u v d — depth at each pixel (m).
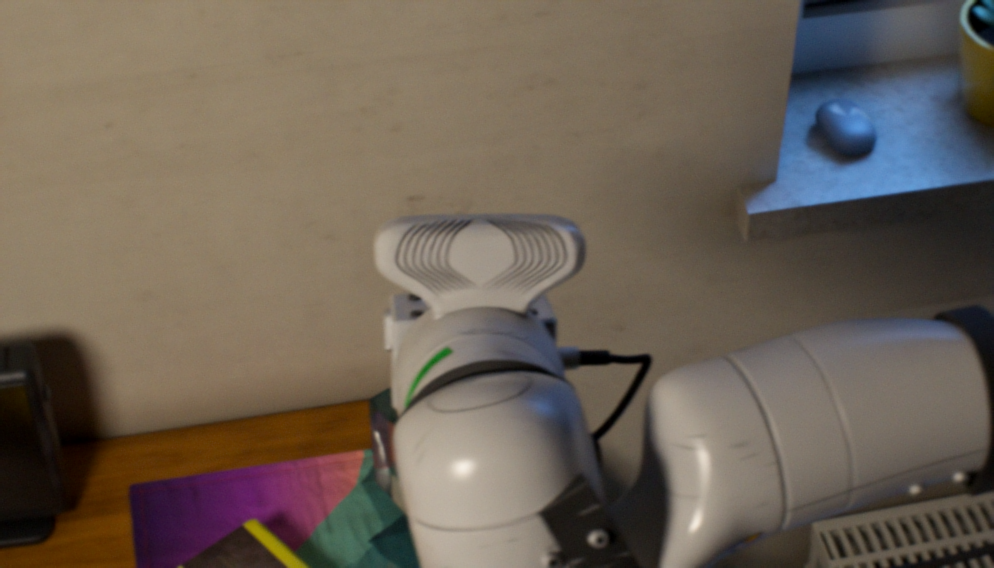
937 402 0.654
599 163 1.258
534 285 0.793
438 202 1.250
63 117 1.135
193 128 1.163
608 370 1.404
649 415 0.670
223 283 1.259
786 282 1.379
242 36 1.123
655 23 1.185
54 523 1.270
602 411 1.435
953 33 1.405
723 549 0.651
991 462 0.669
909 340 0.663
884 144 1.336
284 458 1.316
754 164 1.289
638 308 1.364
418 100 1.187
